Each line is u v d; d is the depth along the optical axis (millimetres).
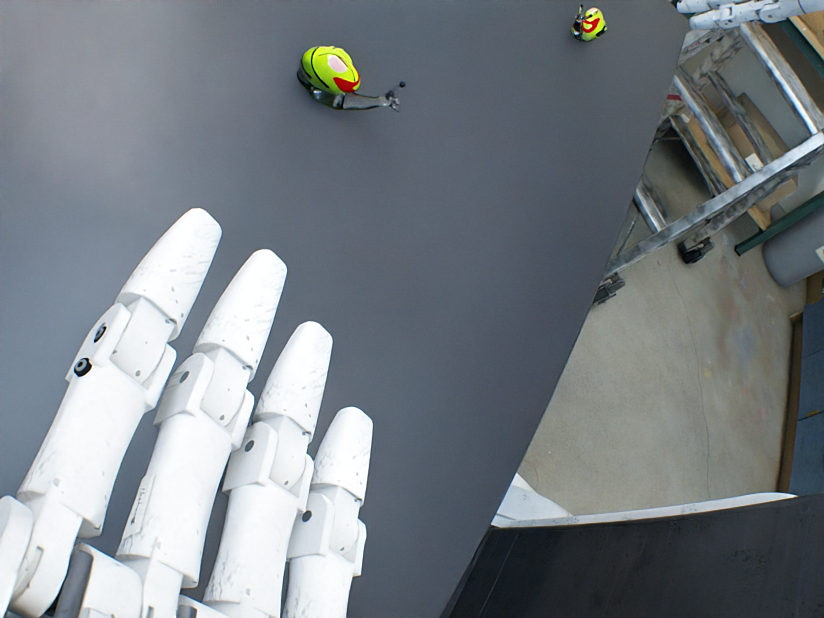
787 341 2102
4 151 213
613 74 485
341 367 251
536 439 1306
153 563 79
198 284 113
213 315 121
